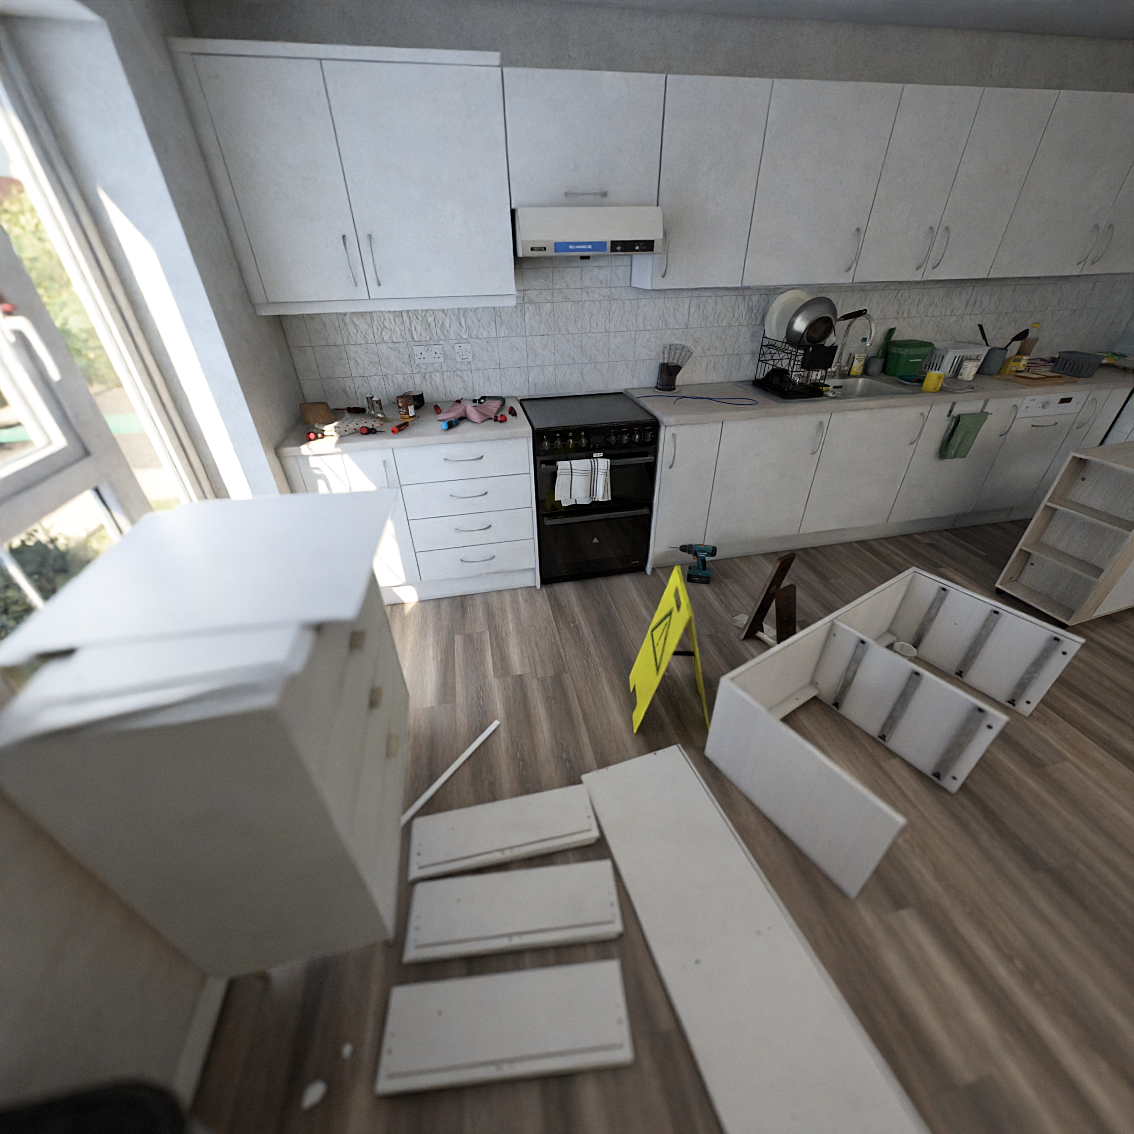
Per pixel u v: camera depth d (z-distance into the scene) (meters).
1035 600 2.425
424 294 2.062
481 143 1.842
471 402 2.576
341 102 1.708
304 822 0.897
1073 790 1.643
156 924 0.964
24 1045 0.756
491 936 1.290
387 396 2.534
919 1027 1.151
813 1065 1.089
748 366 2.844
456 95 1.758
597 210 1.935
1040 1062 1.098
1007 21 2.146
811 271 2.334
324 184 1.813
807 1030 1.138
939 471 2.817
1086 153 2.303
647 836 1.523
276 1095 1.076
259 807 0.850
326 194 1.829
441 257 2.006
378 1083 1.064
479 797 1.660
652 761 1.748
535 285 2.402
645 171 1.992
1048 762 1.734
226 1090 1.084
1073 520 2.294
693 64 2.088
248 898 0.984
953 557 2.887
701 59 2.084
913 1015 1.169
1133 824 1.543
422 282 2.038
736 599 2.577
